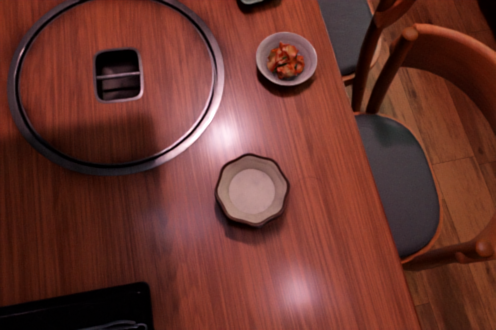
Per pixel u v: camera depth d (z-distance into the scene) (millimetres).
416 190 1027
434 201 1023
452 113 1617
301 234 693
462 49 796
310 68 770
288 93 774
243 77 779
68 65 768
